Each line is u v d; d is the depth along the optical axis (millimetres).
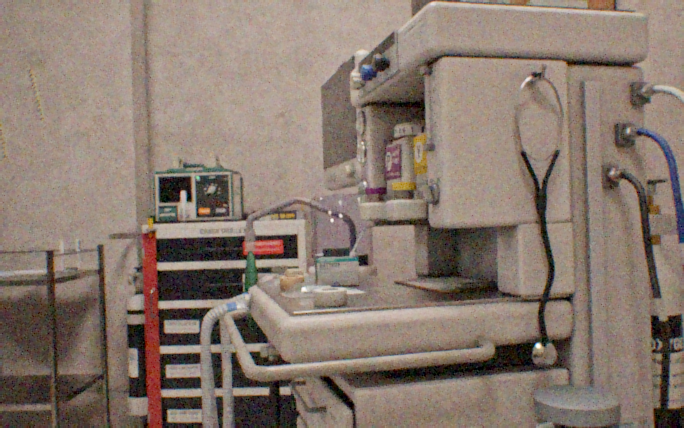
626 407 1160
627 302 1162
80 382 2452
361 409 1050
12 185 2678
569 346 1149
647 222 1053
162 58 2861
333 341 1009
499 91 1087
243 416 2379
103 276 2592
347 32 2838
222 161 2854
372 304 1078
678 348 1232
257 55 2849
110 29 2666
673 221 1252
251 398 2378
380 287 1330
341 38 2838
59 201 2673
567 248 1119
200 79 2857
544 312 1104
